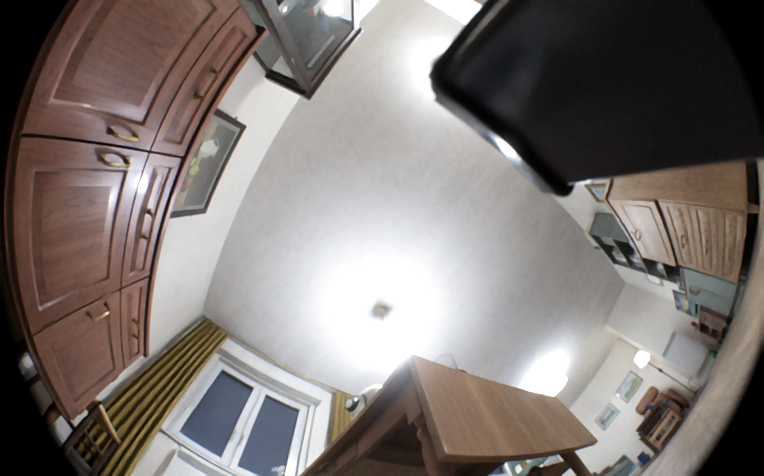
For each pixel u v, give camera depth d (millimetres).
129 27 162
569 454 456
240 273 2316
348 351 2552
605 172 205
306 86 1342
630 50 77
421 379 533
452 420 413
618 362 2917
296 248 2349
